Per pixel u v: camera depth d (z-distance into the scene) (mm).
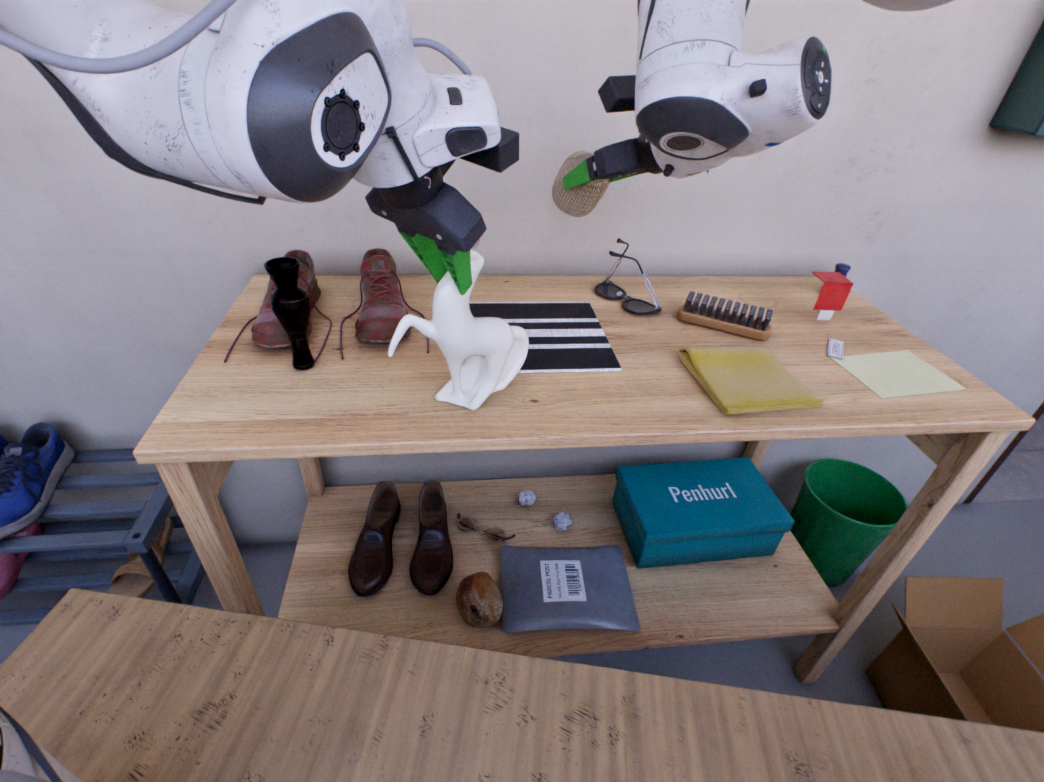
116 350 1033
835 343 871
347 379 720
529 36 809
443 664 492
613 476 1363
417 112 382
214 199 893
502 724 454
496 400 700
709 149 519
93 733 432
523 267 1028
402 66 357
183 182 348
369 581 1046
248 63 270
